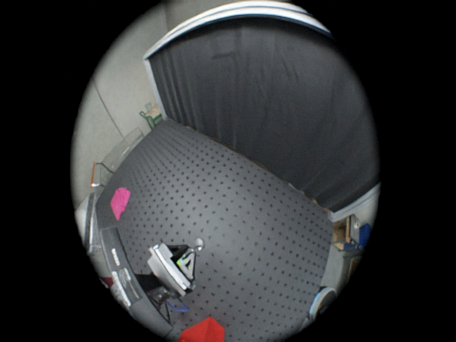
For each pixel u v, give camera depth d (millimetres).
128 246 349
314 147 328
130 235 388
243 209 497
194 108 653
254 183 569
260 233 440
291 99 287
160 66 507
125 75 649
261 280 313
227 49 281
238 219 472
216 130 700
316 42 96
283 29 132
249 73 314
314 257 314
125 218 437
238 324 194
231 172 611
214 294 288
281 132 406
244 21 164
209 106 574
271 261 355
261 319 197
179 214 485
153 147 761
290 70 220
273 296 258
